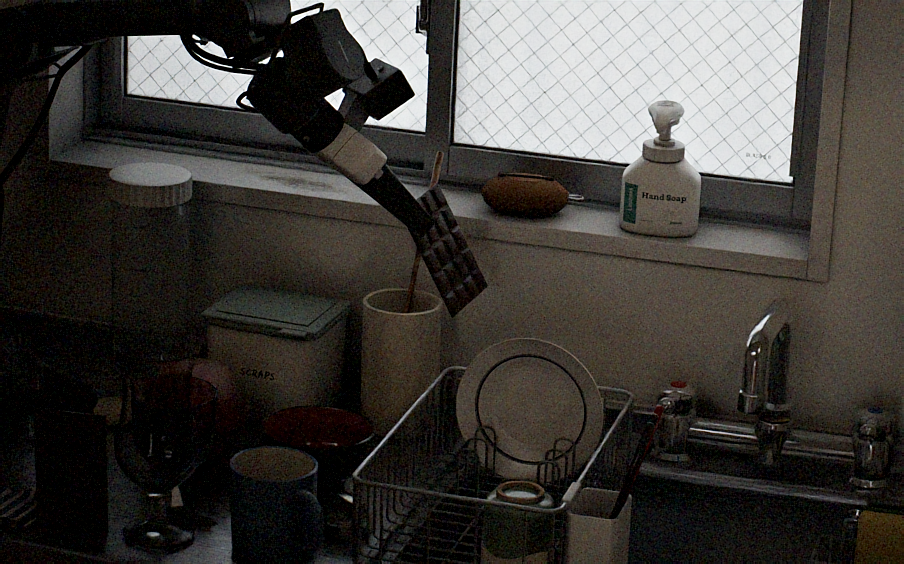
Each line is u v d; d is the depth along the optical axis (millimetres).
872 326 2393
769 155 2482
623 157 2515
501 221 2445
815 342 2408
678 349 2439
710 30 2468
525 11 2504
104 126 2663
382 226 2477
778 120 2473
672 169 2417
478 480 2224
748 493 2357
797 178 2473
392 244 2479
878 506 2332
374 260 2487
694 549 2378
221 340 2391
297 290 2512
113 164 2538
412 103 2580
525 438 2297
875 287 2384
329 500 2166
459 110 2541
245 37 2185
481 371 2288
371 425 2254
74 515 2105
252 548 2070
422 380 2386
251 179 2525
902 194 2359
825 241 2379
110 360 2539
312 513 2044
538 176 2470
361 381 2407
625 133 2509
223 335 2389
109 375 2496
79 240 2555
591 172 2518
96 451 2091
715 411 2445
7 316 2576
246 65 2183
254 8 2187
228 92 2622
